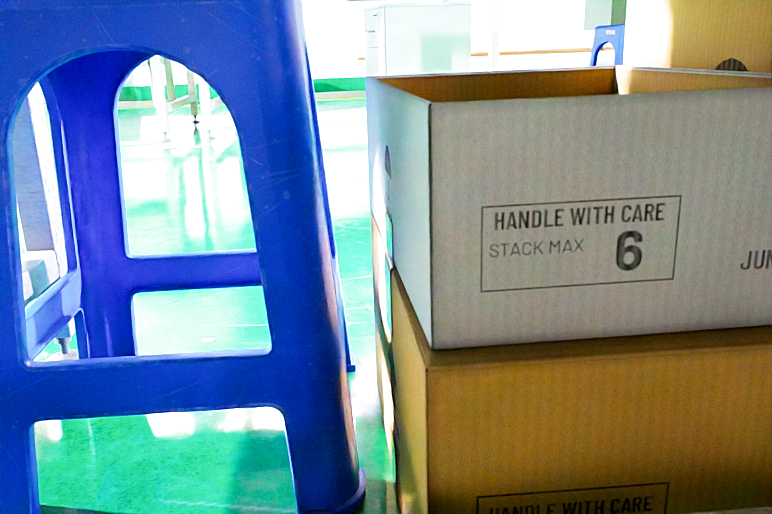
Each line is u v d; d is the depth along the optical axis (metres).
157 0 0.507
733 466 0.428
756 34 0.566
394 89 0.506
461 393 0.400
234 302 1.144
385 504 0.625
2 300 0.550
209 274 0.881
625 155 0.386
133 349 0.905
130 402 0.575
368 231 1.550
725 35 0.607
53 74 0.747
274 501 0.635
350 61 6.196
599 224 0.397
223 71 0.521
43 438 0.757
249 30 0.516
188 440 0.741
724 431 0.420
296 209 0.551
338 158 2.587
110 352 0.910
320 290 0.574
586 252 0.401
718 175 0.394
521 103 0.372
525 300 0.406
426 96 0.743
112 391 0.572
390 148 0.544
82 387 0.570
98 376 0.568
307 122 0.555
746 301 0.419
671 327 0.420
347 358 0.876
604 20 4.207
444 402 0.401
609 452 0.419
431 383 0.397
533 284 0.404
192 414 0.794
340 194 1.952
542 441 0.413
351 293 1.164
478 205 0.386
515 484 0.421
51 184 0.870
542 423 0.410
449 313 0.404
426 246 0.401
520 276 0.401
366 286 1.195
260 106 0.528
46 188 0.853
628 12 0.788
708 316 0.420
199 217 1.745
